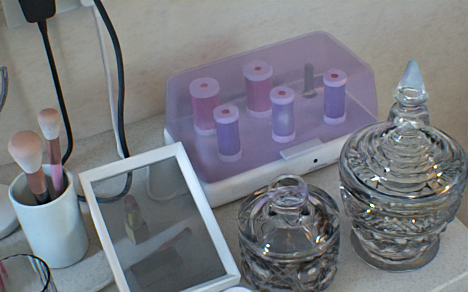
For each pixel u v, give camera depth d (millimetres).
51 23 805
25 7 715
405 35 1070
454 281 671
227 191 767
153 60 897
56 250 704
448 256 696
